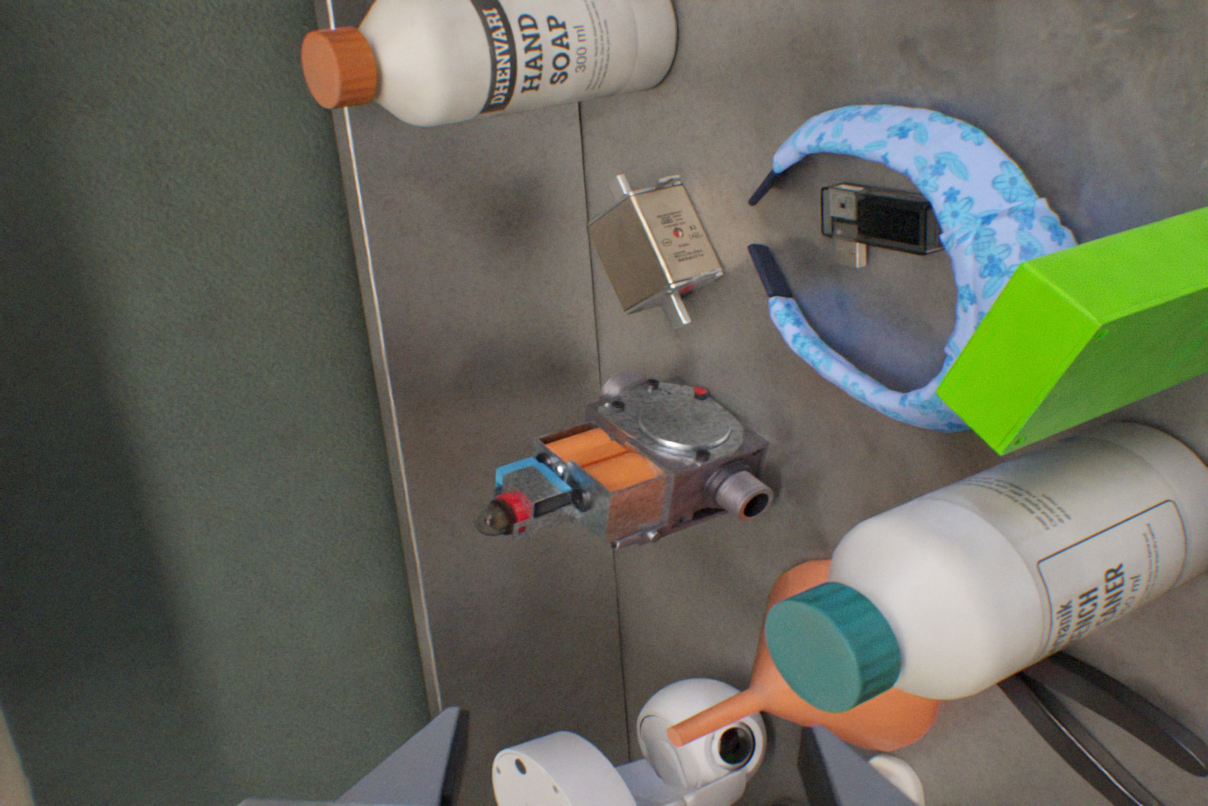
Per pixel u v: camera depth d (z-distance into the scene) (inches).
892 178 19.48
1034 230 16.51
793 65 20.35
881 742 23.24
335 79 19.75
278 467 25.18
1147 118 15.89
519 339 26.33
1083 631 15.69
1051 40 16.59
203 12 21.50
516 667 29.37
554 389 27.27
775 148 21.28
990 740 21.81
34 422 22.24
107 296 22.21
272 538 25.65
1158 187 16.07
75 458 22.86
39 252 21.34
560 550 28.91
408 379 25.18
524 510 22.92
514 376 26.57
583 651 30.39
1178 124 15.60
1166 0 15.21
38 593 23.33
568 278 26.49
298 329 24.42
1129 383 14.71
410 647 28.53
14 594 23.08
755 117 21.42
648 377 26.43
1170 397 16.91
